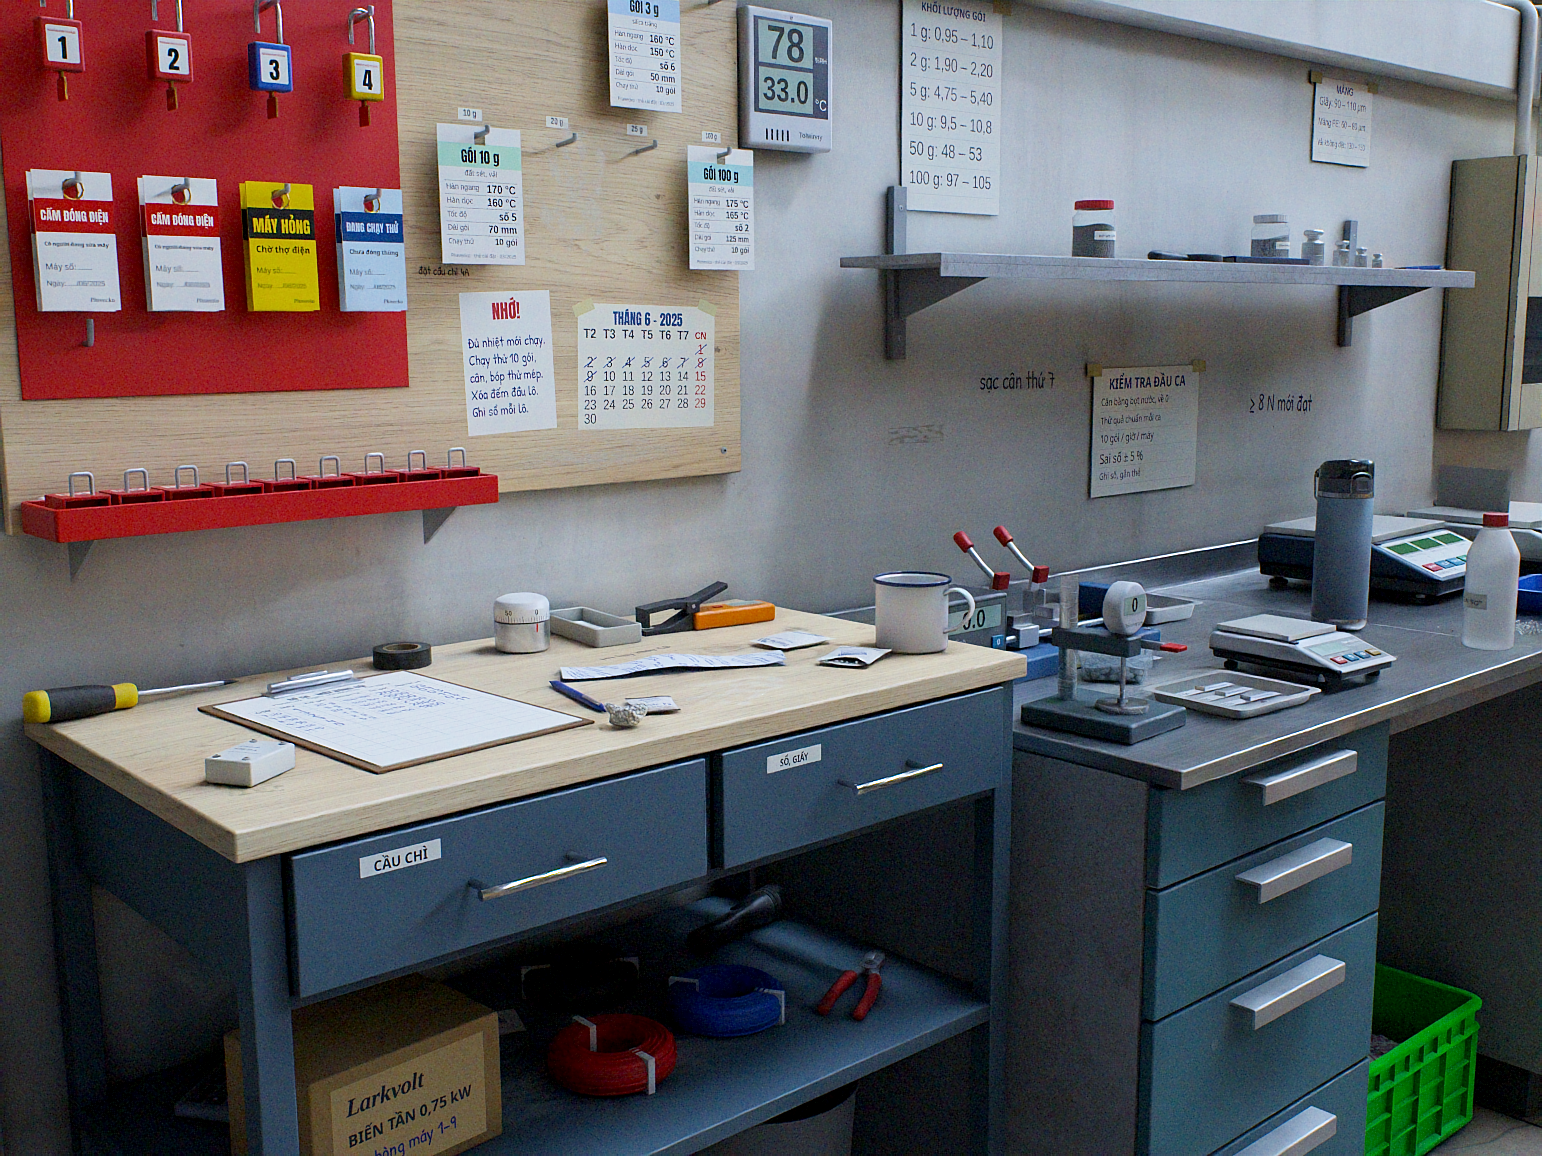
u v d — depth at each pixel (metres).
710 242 1.947
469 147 1.711
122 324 1.505
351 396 1.674
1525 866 2.551
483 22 1.725
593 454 1.891
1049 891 1.780
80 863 1.509
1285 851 1.838
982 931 1.766
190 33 1.515
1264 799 1.728
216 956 1.266
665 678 1.619
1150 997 1.694
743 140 1.983
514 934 1.327
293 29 1.582
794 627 1.886
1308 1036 1.929
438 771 1.286
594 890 1.358
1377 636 2.309
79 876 1.521
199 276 1.519
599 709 1.479
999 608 2.028
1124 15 2.429
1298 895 1.871
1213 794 1.718
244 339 1.586
